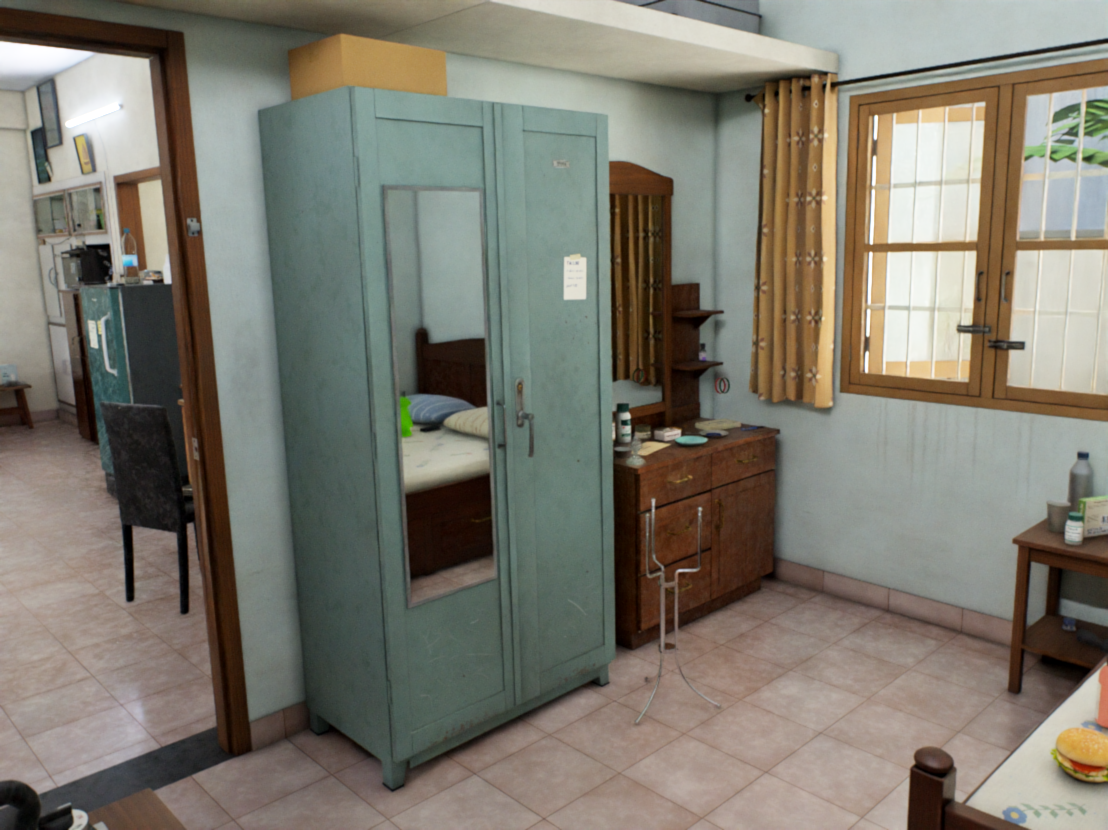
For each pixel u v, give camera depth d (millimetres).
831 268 3683
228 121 2574
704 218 4099
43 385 8665
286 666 2906
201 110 2519
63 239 7940
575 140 2775
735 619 3749
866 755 2743
